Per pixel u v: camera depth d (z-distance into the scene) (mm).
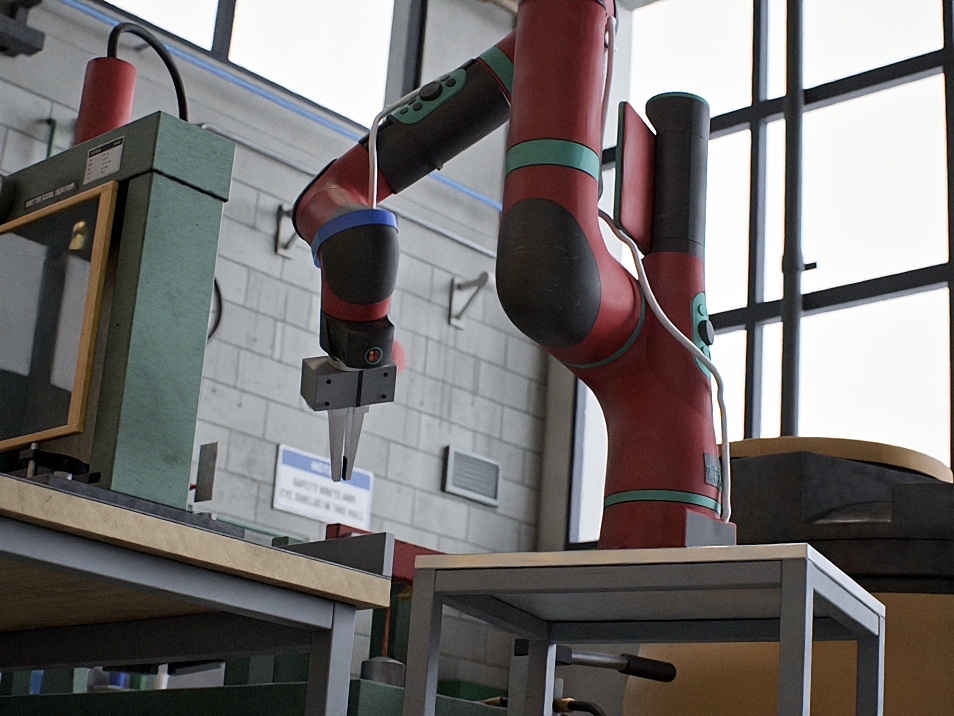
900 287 8551
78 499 2048
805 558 1828
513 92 2093
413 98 2304
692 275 2152
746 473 2930
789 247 8932
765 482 2900
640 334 2130
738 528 2911
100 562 2092
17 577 2385
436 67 9771
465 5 10032
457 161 9774
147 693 2790
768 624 2157
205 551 2170
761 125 9454
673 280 2144
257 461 8417
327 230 2149
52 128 7787
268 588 2272
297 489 8559
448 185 9690
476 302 9705
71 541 2067
